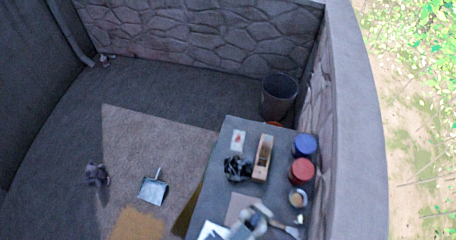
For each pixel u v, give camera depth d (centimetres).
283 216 94.1
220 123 215.7
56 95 226.7
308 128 147.4
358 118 89.9
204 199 99.0
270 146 103.0
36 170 180.7
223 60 239.3
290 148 113.7
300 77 228.2
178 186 180.4
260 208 64.2
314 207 93.7
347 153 80.5
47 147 196.7
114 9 208.7
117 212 165.1
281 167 107.8
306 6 158.8
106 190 175.4
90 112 223.1
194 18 199.7
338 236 63.1
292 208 96.1
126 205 169.1
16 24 143.9
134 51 263.0
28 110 187.2
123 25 227.4
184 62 258.5
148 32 229.3
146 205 170.1
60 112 223.3
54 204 163.1
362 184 73.1
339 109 92.6
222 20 194.3
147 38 237.8
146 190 177.3
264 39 200.4
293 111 223.9
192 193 177.2
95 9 212.8
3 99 150.8
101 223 158.5
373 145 82.2
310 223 91.3
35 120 199.8
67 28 206.5
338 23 133.9
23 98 177.4
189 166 190.8
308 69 193.3
